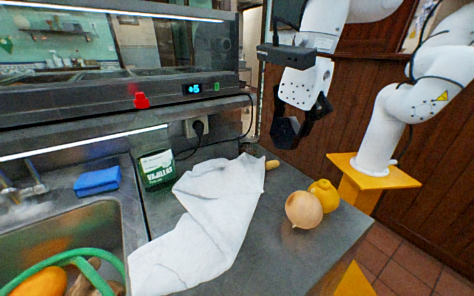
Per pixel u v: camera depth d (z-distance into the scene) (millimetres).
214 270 293
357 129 1347
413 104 462
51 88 356
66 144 397
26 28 2756
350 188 717
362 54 1161
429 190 1082
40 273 395
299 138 411
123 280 425
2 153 343
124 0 366
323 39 309
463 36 434
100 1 348
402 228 1246
